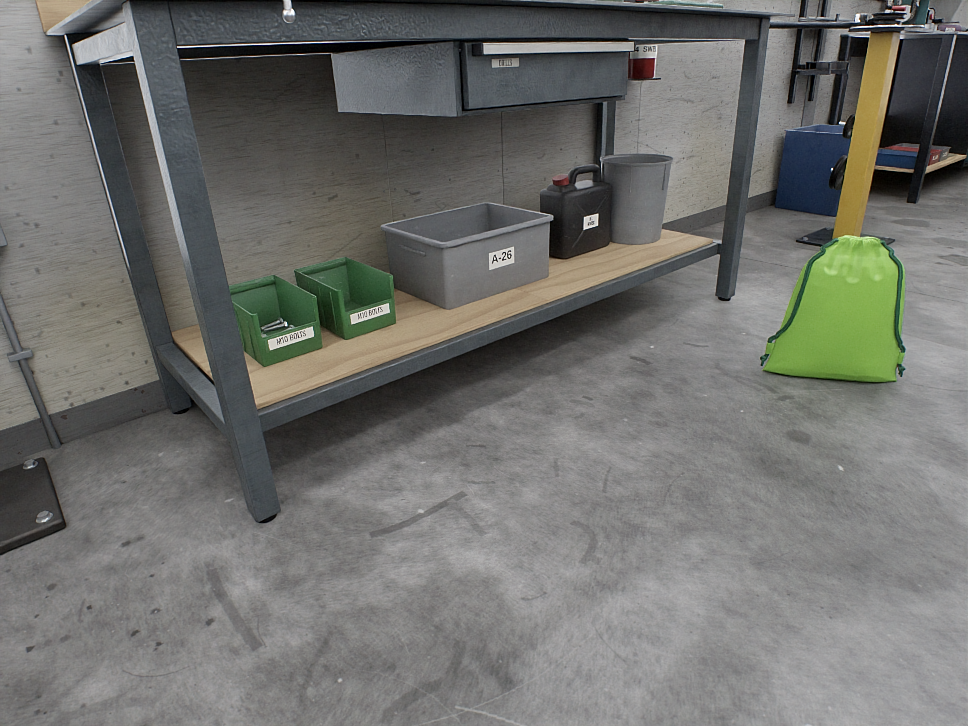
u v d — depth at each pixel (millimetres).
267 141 1569
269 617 973
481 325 1502
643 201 1991
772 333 1884
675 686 836
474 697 836
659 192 1996
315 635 939
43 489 1260
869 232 2896
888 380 1569
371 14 1006
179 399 1560
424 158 1894
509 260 1662
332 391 1255
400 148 1828
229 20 872
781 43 3039
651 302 2161
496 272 1646
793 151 3243
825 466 1269
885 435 1360
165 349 1462
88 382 1467
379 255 1898
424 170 1907
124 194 1336
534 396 1590
